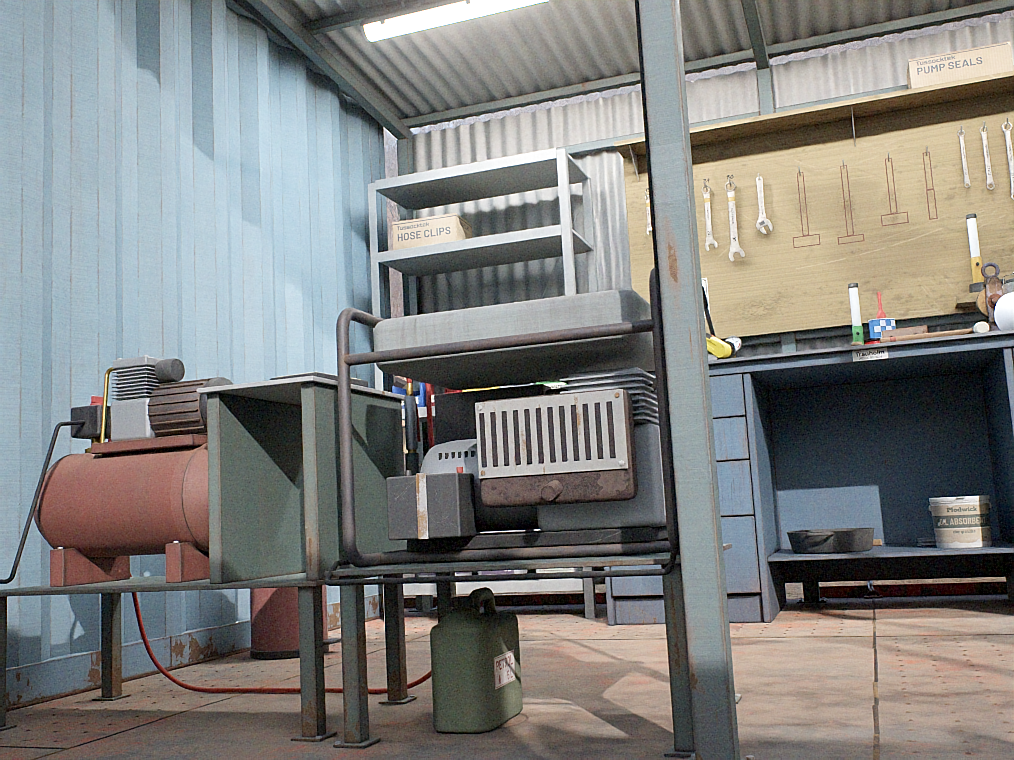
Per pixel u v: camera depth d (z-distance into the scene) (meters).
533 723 1.956
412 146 4.818
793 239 4.078
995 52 3.753
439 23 3.797
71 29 2.922
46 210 2.733
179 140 3.352
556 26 4.093
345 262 4.381
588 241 4.359
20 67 2.681
